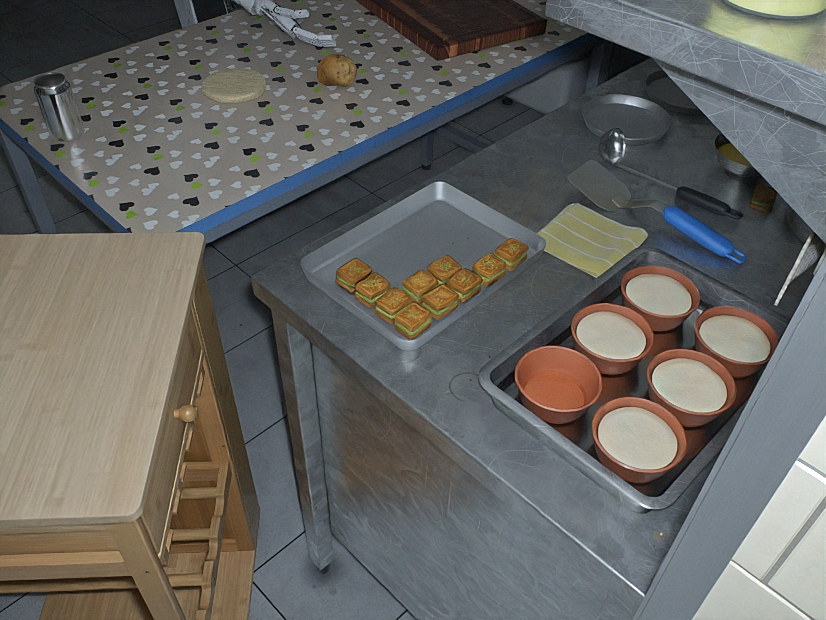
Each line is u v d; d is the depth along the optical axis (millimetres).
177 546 1599
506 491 865
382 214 1180
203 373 1189
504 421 924
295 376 1194
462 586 1214
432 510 1154
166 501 960
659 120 1456
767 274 1137
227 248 2494
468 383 967
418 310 1021
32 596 1628
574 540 812
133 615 1520
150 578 933
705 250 1176
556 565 957
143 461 860
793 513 378
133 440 881
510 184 1294
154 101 1610
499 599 1134
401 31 1868
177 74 1700
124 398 926
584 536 814
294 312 1056
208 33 1858
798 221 1190
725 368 927
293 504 1806
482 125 3107
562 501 845
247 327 2232
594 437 848
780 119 526
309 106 1610
